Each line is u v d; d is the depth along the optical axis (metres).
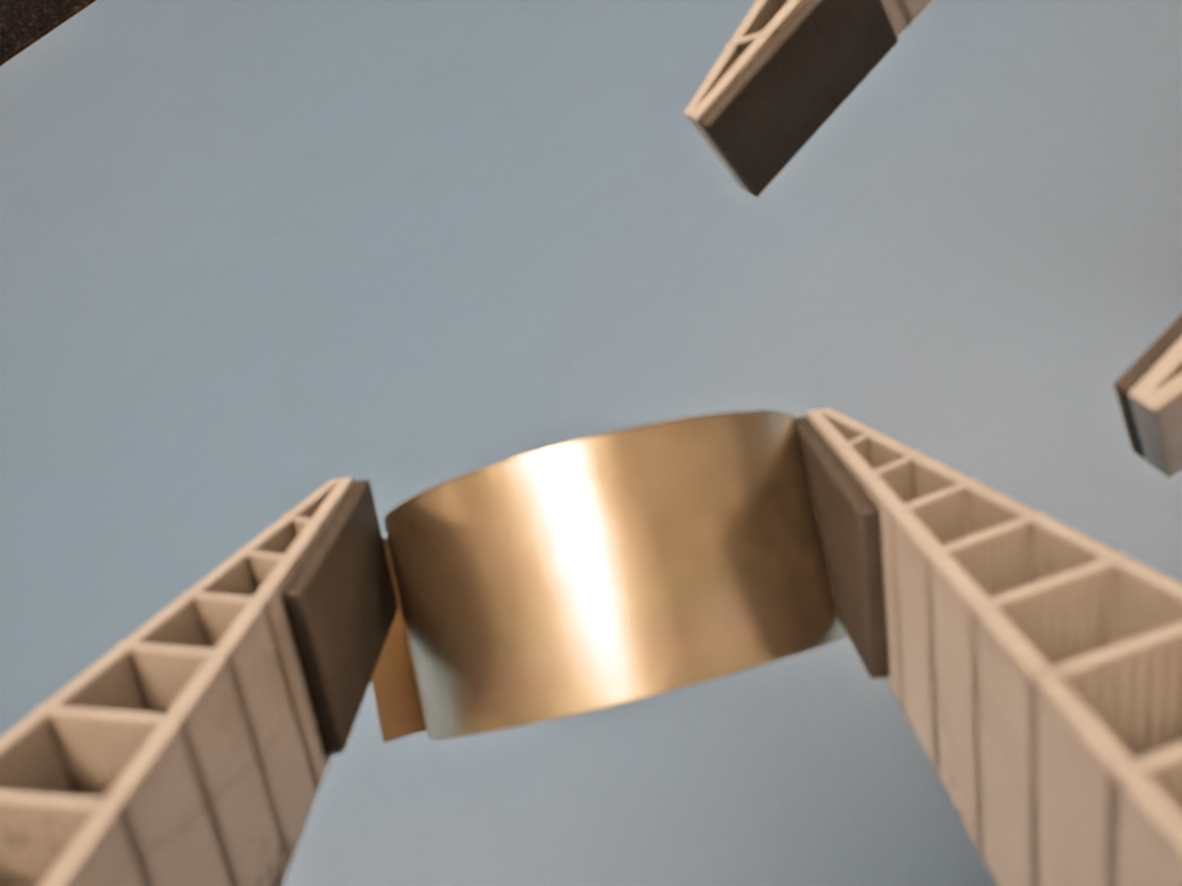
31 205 0.561
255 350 0.453
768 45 0.139
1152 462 0.108
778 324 0.403
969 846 0.277
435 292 0.453
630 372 0.403
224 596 0.092
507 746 0.320
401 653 0.135
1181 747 0.052
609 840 0.297
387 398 0.420
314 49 0.603
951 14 0.503
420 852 0.305
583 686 0.099
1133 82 0.448
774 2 0.142
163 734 0.069
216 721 0.076
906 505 0.089
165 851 0.066
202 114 0.583
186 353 0.461
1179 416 0.097
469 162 0.506
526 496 0.103
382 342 0.441
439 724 0.110
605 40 0.548
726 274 0.425
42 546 0.408
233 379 0.445
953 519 0.092
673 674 0.098
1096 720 0.055
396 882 0.301
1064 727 0.057
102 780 0.075
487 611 0.103
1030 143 0.438
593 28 0.558
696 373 0.396
